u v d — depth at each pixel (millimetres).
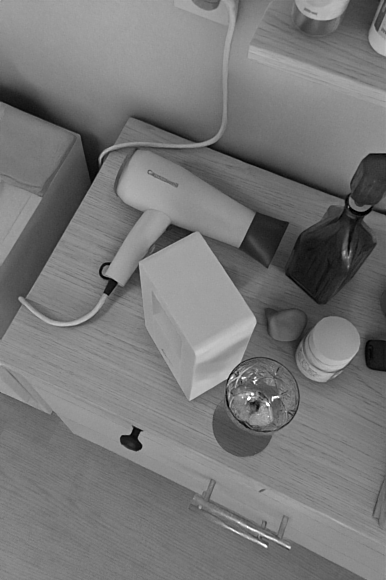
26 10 889
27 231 974
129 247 849
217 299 627
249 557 1489
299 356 806
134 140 962
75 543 1492
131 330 849
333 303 870
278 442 799
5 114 1011
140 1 779
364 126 800
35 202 975
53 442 1573
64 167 1013
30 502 1522
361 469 790
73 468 1552
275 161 938
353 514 770
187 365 683
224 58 755
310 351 772
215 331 614
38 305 860
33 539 1494
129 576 1469
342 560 1248
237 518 1040
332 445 799
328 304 869
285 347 845
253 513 1249
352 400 821
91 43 887
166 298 626
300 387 825
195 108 910
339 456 794
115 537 1497
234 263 889
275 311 842
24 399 1307
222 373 766
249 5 713
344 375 833
